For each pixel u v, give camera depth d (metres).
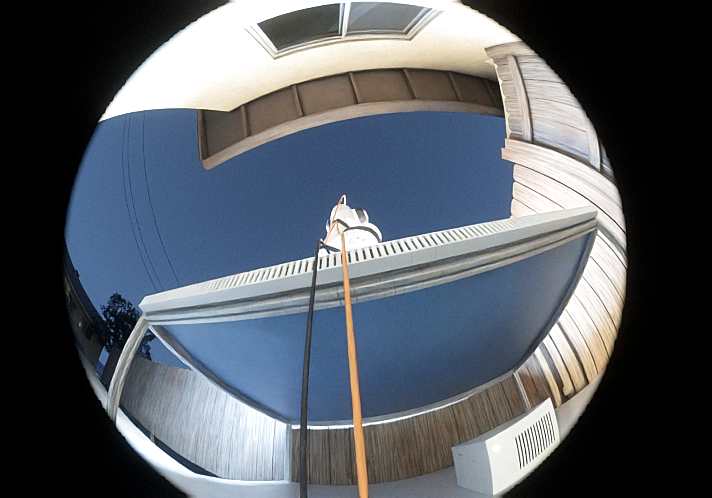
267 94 1.538
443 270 0.326
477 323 0.499
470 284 0.402
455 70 1.263
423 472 0.662
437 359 0.599
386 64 1.286
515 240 0.312
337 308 0.414
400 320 0.450
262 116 1.662
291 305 0.365
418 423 0.999
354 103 1.624
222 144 1.740
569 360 0.567
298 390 0.693
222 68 0.629
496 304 0.459
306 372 0.148
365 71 1.483
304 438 0.100
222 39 0.332
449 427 0.893
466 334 0.526
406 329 0.473
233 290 0.346
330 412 0.927
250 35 0.409
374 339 0.487
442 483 0.335
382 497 0.344
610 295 0.267
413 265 0.332
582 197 0.466
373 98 1.598
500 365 0.820
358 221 0.999
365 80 1.528
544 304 0.520
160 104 0.556
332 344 0.491
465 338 0.540
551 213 0.311
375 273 0.337
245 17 0.235
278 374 0.600
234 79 0.869
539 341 0.715
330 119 1.655
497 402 0.882
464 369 0.713
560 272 0.425
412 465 0.736
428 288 0.398
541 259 0.379
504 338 0.603
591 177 0.316
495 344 0.617
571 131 0.346
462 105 1.482
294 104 1.629
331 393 0.715
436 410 1.038
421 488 0.356
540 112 0.535
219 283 0.370
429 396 0.894
